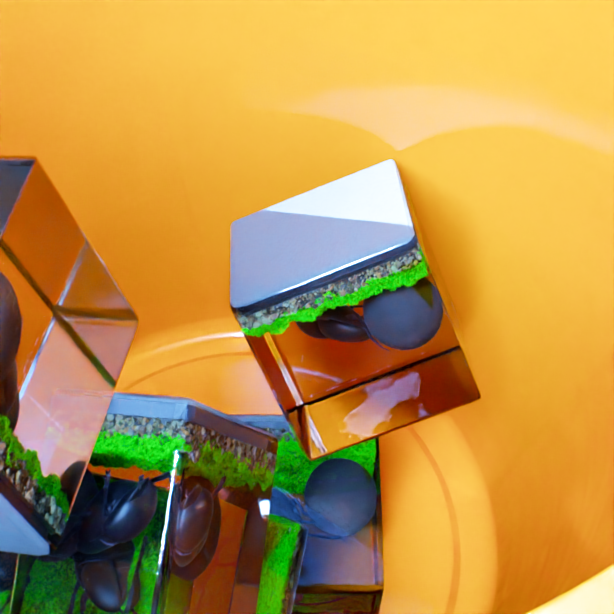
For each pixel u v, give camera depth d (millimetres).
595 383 386
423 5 385
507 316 441
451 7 379
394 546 486
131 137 439
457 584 481
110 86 419
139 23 404
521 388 446
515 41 372
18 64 395
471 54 387
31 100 407
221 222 483
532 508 441
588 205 375
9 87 399
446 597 476
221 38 413
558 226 394
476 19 377
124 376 522
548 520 418
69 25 395
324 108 432
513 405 456
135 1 397
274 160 456
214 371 520
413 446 505
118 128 434
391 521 490
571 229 388
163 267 496
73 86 413
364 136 436
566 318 404
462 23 381
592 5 341
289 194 469
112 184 453
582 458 391
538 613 196
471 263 446
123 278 492
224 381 518
